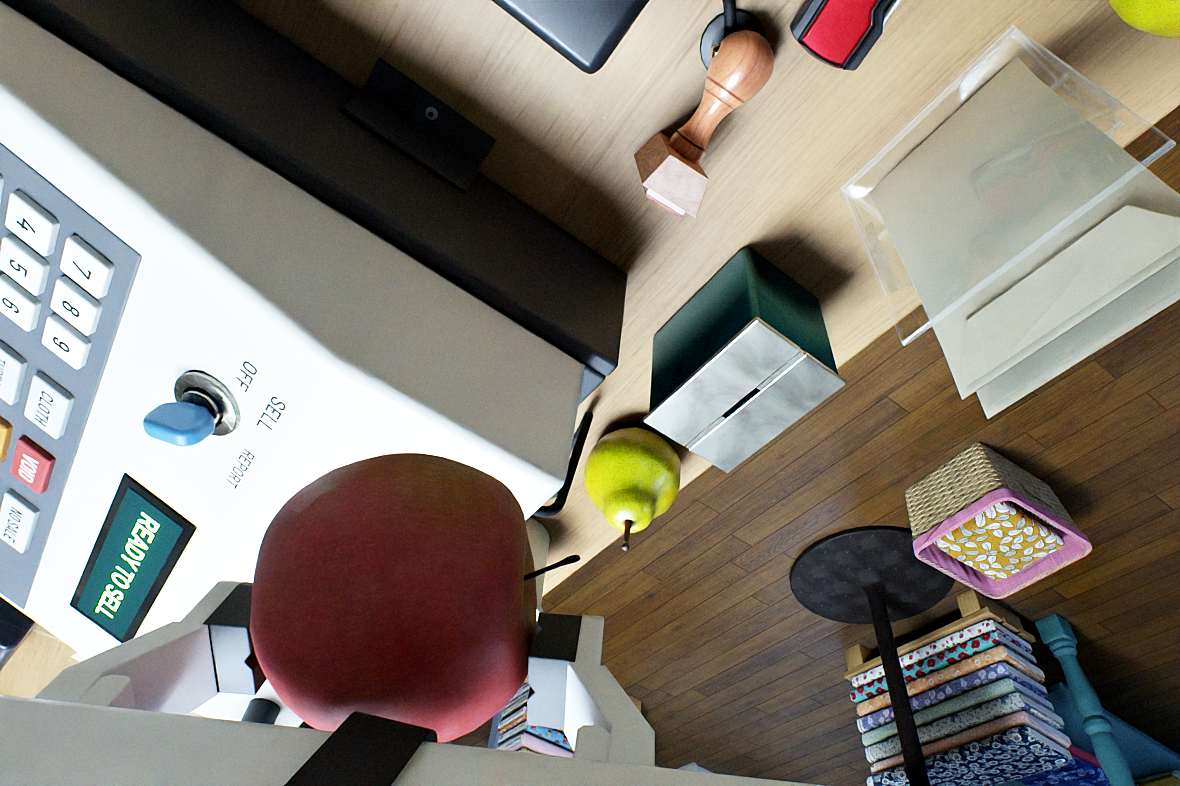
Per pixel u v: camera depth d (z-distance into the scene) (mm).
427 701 137
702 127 388
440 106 426
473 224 408
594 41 266
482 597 138
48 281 324
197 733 112
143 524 399
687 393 436
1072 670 2012
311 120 375
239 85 357
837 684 2498
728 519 2003
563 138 434
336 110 395
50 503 419
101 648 496
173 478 371
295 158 349
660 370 475
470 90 421
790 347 407
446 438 319
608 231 471
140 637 143
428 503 142
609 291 455
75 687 129
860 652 2299
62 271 318
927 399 1665
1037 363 283
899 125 410
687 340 463
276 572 139
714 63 374
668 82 408
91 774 104
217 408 326
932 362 1598
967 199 346
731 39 367
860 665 2273
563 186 454
